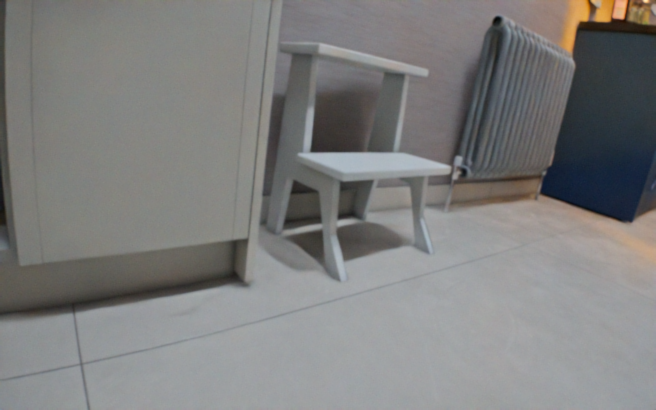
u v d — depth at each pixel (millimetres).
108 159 502
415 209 1011
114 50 465
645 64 1528
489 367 581
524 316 746
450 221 1289
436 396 508
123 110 494
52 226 483
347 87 1059
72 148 471
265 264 805
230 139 597
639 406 510
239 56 565
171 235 589
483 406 498
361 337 615
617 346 670
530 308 781
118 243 543
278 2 572
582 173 1794
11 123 420
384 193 1271
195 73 535
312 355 557
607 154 1694
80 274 569
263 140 632
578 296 862
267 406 454
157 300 625
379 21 1053
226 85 567
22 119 426
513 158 1456
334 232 805
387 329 646
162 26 489
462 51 1301
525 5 1447
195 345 538
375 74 1104
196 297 653
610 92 1662
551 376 572
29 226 465
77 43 437
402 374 543
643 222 1732
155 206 560
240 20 548
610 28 1624
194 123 556
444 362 581
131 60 481
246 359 528
